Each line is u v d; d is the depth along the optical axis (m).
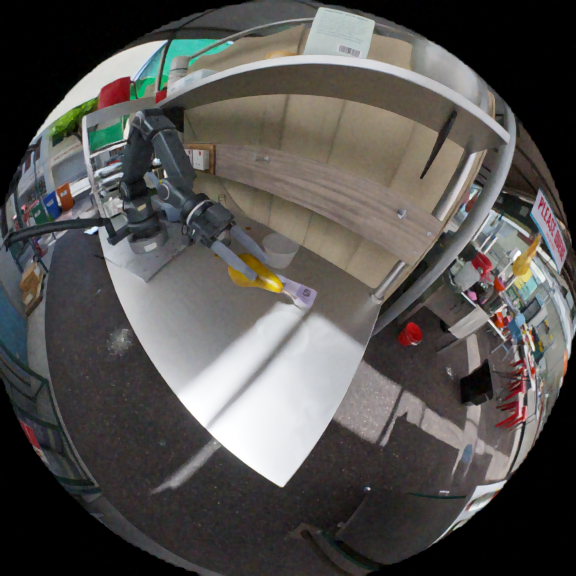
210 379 0.285
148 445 0.596
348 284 0.529
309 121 0.398
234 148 0.459
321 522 0.426
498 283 0.632
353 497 0.555
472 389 0.940
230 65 0.295
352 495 0.567
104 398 0.662
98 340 0.893
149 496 0.345
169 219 0.574
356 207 0.371
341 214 0.407
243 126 0.501
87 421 0.485
